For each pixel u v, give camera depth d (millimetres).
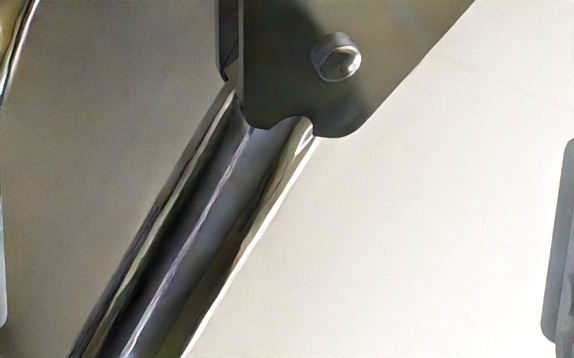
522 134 204
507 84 198
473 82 196
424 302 218
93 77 176
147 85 179
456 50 192
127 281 178
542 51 197
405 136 197
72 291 194
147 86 179
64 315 196
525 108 202
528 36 194
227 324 207
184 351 184
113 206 188
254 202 171
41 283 192
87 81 176
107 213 188
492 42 193
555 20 194
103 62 175
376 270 211
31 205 184
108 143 182
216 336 208
